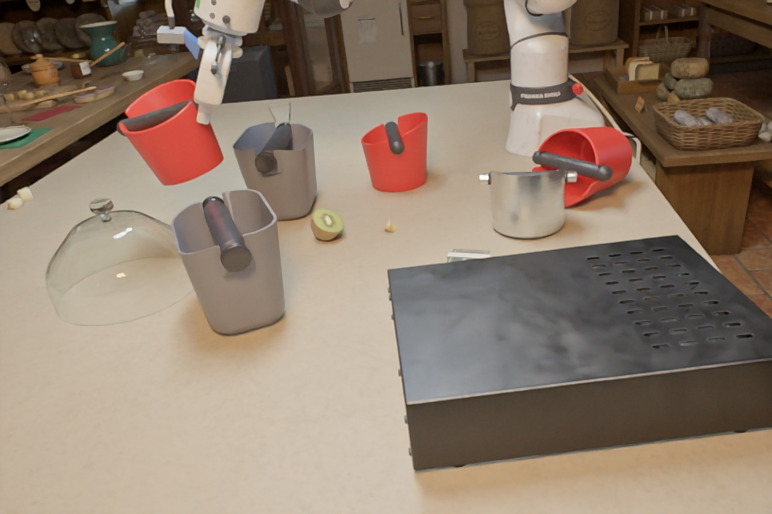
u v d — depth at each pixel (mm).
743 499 541
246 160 1093
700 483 560
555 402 568
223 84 891
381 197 1223
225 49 911
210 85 887
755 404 585
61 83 2494
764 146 2049
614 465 587
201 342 840
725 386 572
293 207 1140
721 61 4448
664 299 660
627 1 4523
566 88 1293
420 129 1190
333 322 850
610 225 1019
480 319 662
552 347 607
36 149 1687
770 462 572
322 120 1764
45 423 725
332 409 695
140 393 756
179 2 4313
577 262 746
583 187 1153
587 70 4991
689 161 2054
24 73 2814
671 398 575
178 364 801
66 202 1378
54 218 1299
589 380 561
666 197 2226
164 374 785
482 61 5014
